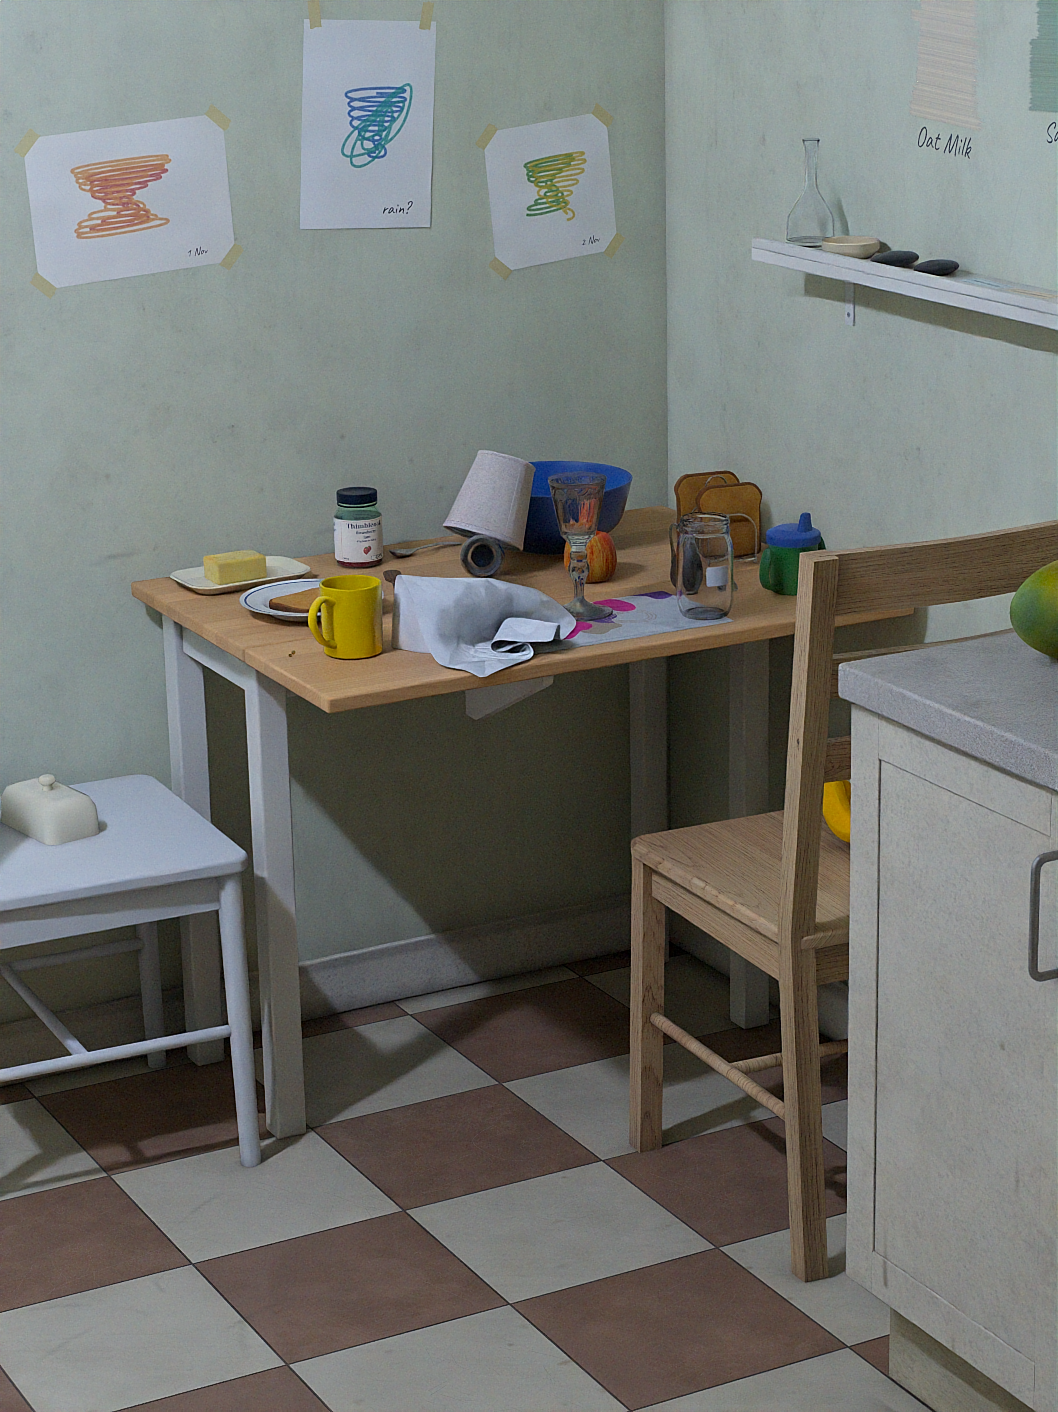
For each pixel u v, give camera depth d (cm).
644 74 463.8
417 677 391.4
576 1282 390.4
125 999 459.8
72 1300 388.7
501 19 450.4
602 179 464.7
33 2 416.8
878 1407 358.9
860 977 345.1
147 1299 388.5
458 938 484.4
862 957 344.1
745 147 448.5
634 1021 422.7
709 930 401.2
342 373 452.3
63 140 423.4
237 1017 418.4
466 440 464.9
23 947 450.8
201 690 443.6
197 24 428.6
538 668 397.0
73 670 443.7
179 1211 412.3
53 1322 383.2
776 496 455.7
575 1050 461.7
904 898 335.1
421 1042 465.8
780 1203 410.7
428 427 461.3
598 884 496.3
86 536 439.5
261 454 449.4
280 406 448.9
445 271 456.2
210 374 442.4
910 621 429.4
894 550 365.3
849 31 420.4
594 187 464.4
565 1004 479.1
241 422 446.6
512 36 451.9
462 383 462.1
